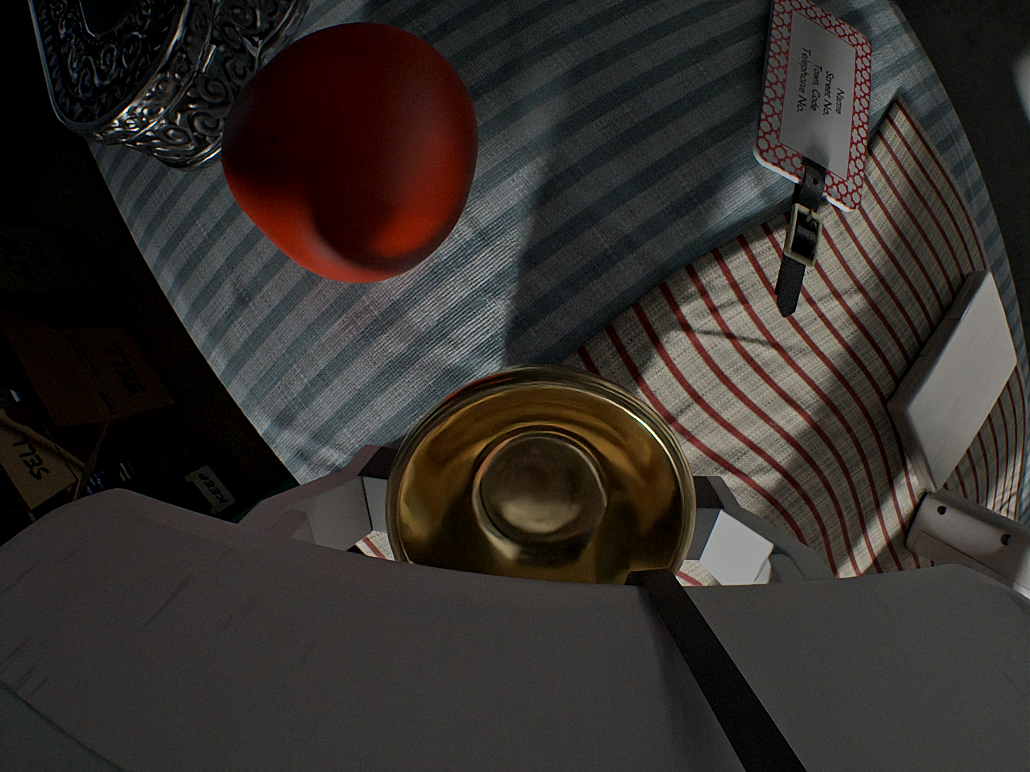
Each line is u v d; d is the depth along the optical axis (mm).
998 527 97
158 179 96
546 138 103
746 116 103
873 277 115
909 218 110
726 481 130
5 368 578
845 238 111
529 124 102
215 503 885
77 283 760
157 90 56
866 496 137
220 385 964
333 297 111
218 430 994
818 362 122
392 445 123
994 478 143
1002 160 152
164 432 985
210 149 87
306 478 125
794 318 118
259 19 71
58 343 630
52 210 769
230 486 977
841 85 95
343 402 119
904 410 114
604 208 109
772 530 73
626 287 115
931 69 96
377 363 116
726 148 105
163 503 52
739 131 104
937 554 122
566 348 118
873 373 124
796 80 95
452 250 110
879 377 125
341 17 88
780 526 133
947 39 133
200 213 101
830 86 96
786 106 97
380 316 113
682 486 75
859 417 128
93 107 51
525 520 103
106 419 702
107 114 52
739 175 107
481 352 117
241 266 106
